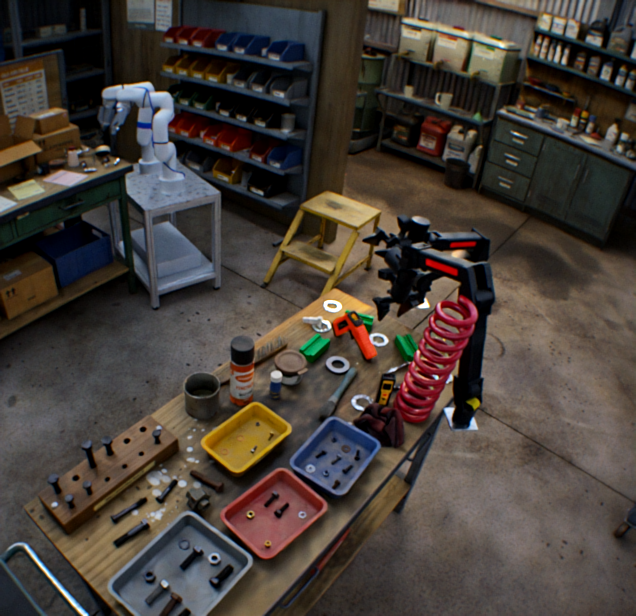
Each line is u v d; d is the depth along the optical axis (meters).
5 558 1.011
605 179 4.009
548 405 2.798
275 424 1.384
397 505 2.207
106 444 1.196
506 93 4.848
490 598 1.944
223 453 1.325
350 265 3.691
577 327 3.403
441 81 5.247
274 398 1.476
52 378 2.661
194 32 3.330
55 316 3.041
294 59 3.057
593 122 4.212
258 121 3.372
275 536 1.163
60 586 0.970
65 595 0.957
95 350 2.845
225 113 3.515
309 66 3.066
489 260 3.959
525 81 4.537
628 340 3.360
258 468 1.304
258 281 3.450
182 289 3.324
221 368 1.558
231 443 1.350
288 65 2.963
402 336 1.737
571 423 2.705
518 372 2.986
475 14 4.560
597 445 2.594
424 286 1.790
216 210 2.948
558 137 4.105
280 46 3.078
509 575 2.022
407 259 1.429
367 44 5.434
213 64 3.419
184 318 3.107
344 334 1.720
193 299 3.253
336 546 1.774
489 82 4.344
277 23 3.074
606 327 3.448
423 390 1.362
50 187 2.440
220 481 1.266
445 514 2.239
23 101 2.619
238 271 3.522
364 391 1.532
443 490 2.335
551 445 2.576
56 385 2.627
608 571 2.028
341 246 3.883
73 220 3.301
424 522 2.204
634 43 3.640
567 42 4.039
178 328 3.035
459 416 1.429
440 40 4.438
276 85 3.179
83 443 1.149
